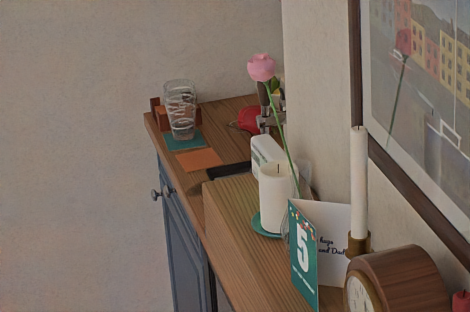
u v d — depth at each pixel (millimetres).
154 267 3112
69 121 2848
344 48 1467
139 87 2867
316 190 1714
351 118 1408
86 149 2896
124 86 2854
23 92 2777
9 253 2957
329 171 1630
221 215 1670
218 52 2893
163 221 3057
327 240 1447
